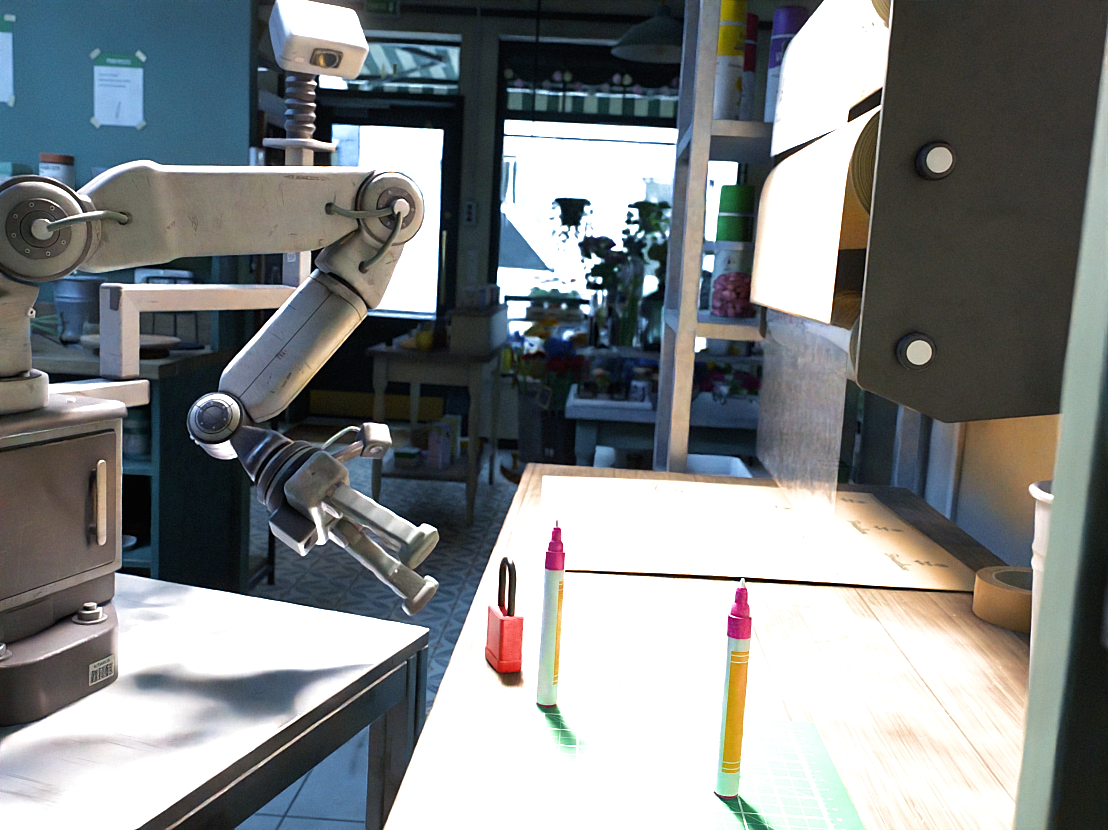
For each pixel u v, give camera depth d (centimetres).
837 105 113.0
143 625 100.9
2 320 81.6
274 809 242.6
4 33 335.6
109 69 335.5
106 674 86.8
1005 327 100.6
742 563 125.2
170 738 78.7
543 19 716.2
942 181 99.1
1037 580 89.4
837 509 156.6
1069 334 100.4
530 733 77.1
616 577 117.0
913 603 113.9
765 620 105.6
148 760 75.2
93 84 336.5
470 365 488.1
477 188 732.8
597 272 413.0
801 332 132.9
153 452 290.2
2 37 335.8
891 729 82.1
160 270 340.5
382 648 98.4
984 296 100.3
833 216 107.4
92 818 67.5
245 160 337.3
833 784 72.1
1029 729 24.8
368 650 97.7
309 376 98.6
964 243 99.8
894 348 101.3
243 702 85.4
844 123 109.3
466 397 728.0
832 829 66.3
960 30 97.3
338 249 98.7
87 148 339.2
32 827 66.2
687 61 214.4
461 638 96.0
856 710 85.2
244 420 94.9
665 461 225.2
